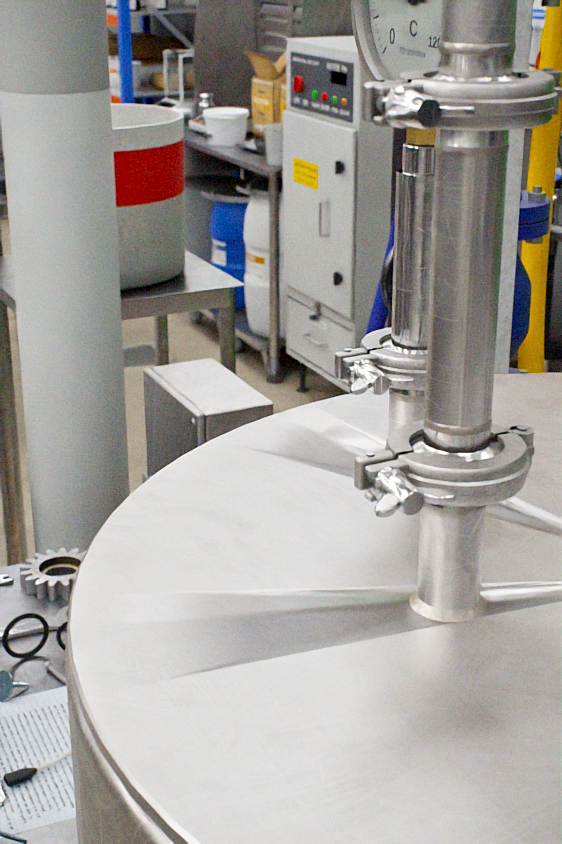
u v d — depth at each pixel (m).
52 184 1.829
